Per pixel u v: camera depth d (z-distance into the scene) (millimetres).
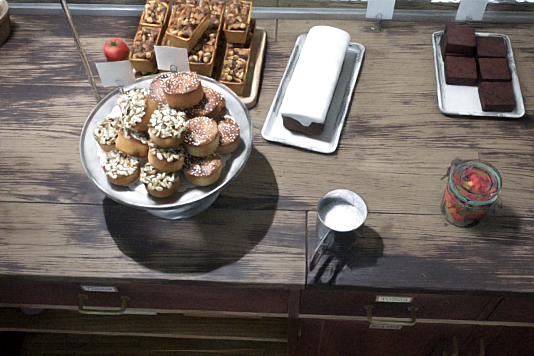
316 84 1317
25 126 1377
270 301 1257
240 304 1278
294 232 1211
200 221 1228
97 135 1101
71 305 1326
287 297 1239
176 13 1400
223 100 1148
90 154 1128
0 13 1538
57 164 1315
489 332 1345
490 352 1470
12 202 1263
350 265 1168
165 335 1540
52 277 1174
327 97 1306
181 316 1560
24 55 1507
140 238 1208
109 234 1215
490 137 1338
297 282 1149
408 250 1184
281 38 1527
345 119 1374
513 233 1201
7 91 1439
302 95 1300
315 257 1178
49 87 1444
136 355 1757
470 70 1411
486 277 1149
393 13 1540
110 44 1461
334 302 1246
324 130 1354
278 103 1397
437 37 1508
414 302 1228
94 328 1546
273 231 1213
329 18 1558
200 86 1069
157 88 1115
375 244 1192
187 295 1251
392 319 1311
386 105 1395
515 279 1146
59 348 1773
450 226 1213
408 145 1329
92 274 1166
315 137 1344
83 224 1229
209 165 1061
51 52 1511
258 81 1416
